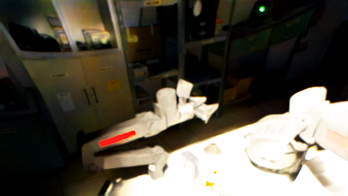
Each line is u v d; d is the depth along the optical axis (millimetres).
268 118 742
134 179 907
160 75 2168
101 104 2063
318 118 413
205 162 973
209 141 1097
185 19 2051
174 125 2787
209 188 836
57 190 1978
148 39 2176
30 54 1687
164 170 943
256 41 2439
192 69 2425
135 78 2109
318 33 3446
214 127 2708
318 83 2023
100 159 713
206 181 853
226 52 2354
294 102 513
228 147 1051
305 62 3669
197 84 2429
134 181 898
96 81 1922
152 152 800
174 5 2280
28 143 1831
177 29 2205
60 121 1988
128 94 2124
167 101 689
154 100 2506
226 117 2887
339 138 363
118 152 757
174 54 2541
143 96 2264
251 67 3075
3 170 1882
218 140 1100
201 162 974
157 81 2643
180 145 2446
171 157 1011
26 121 1728
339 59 1837
